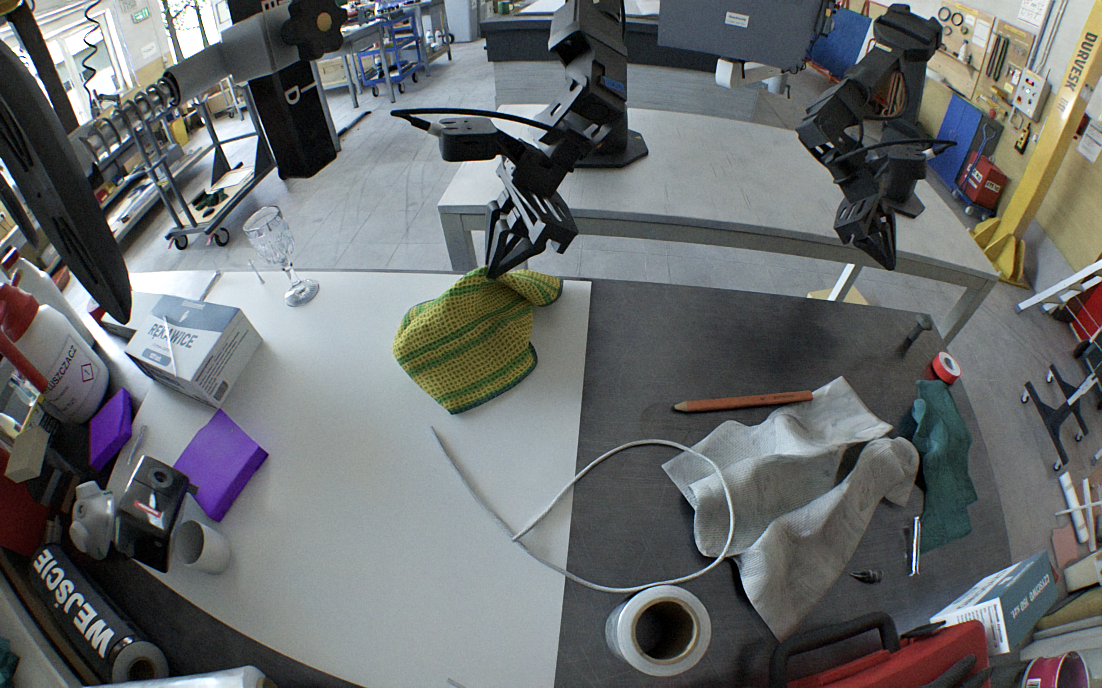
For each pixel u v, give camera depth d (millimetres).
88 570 240
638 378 457
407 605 302
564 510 361
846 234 414
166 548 242
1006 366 1455
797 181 695
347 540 335
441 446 397
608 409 432
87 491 269
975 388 1385
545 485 377
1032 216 1626
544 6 2502
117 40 2225
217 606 270
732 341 489
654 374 460
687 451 396
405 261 1896
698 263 1871
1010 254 1847
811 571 313
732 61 1534
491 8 5763
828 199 659
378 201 2267
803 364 466
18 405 912
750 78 1728
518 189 356
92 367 389
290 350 478
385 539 339
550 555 335
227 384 430
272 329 502
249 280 572
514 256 421
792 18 1153
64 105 275
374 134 2980
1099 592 439
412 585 314
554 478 381
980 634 164
